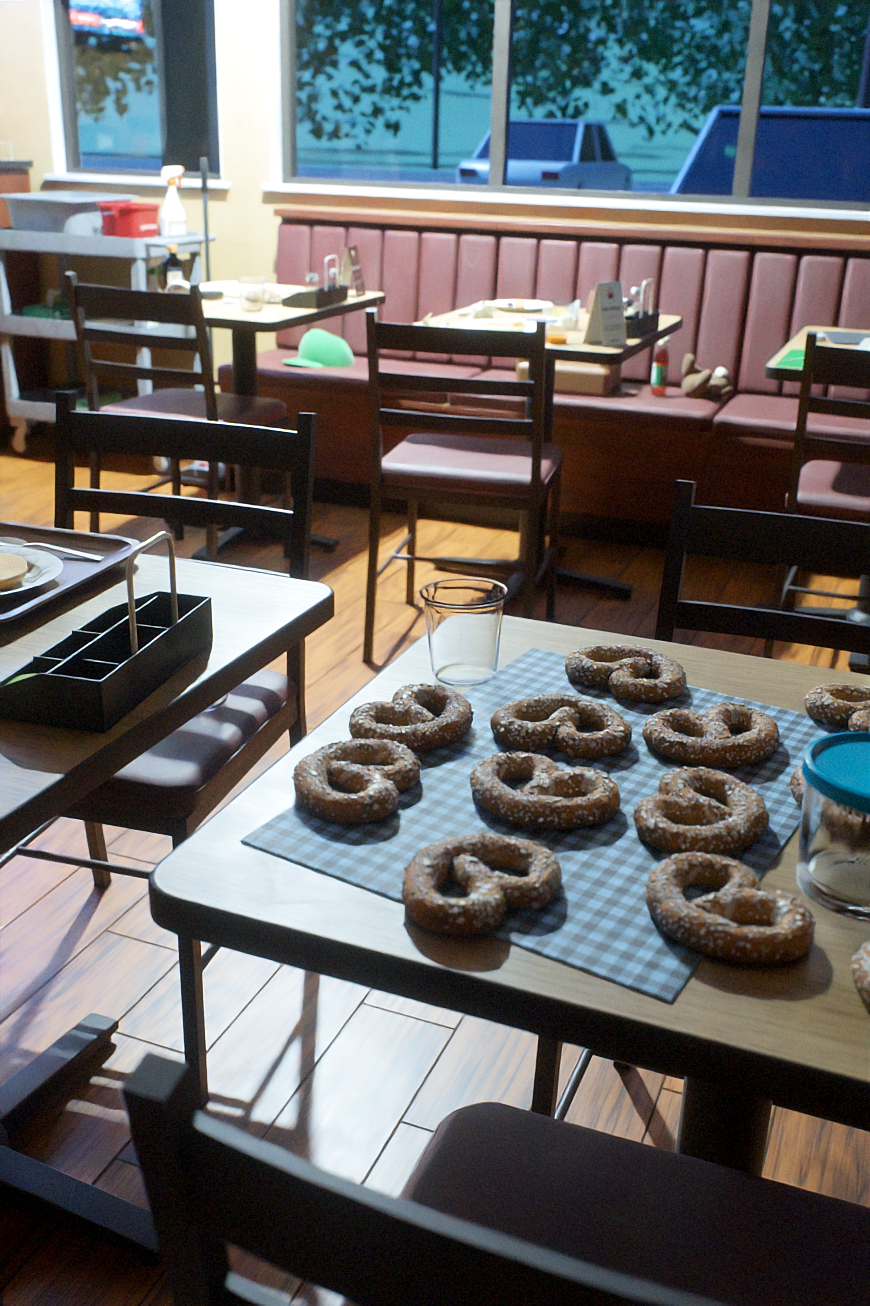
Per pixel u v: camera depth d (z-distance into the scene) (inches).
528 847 34.81
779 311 158.45
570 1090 57.45
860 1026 29.37
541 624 52.84
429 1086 69.16
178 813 61.02
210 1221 22.18
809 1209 37.41
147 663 44.63
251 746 67.02
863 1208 37.59
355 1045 72.08
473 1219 36.71
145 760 62.50
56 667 42.91
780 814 38.37
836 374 106.26
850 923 33.24
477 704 45.12
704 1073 29.02
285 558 152.83
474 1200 37.37
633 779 40.19
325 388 166.35
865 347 125.52
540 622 53.05
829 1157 65.14
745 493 151.85
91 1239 59.07
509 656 49.52
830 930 32.92
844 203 157.13
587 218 166.92
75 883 86.56
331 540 155.57
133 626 43.60
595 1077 70.18
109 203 177.11
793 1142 66.05
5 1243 58.73
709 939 31.33
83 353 135.06
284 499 149.98
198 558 149.07
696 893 34.23
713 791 38.83
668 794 38.23
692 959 31.47
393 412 115.63
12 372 187.86
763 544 58.50
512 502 116.89
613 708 45.13
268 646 50.63
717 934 31.31
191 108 287.88
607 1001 29.96
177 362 197.37
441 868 33.87
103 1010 74.29
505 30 165.00
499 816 37.57
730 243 160.23
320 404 168.82
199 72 284.27
